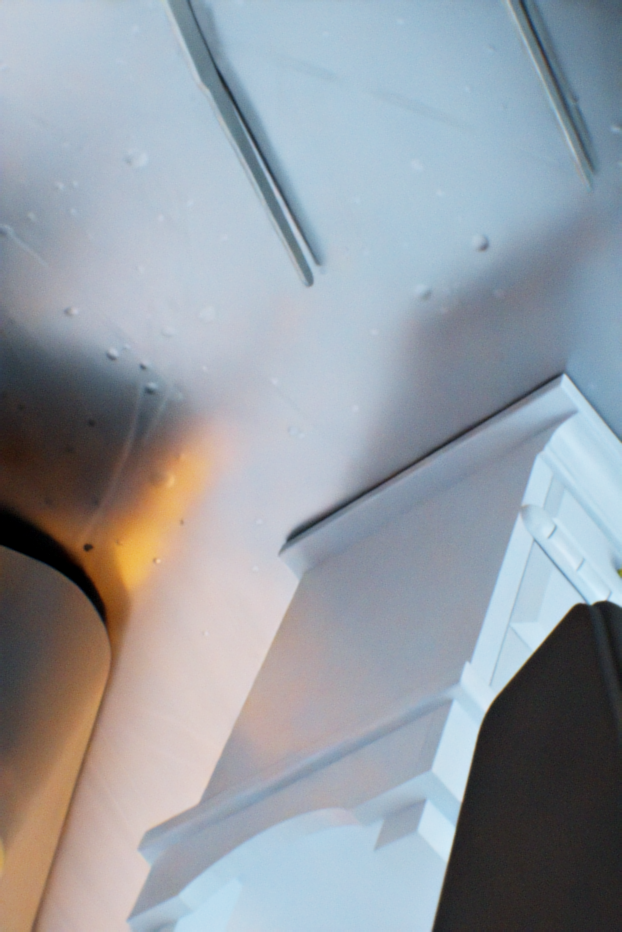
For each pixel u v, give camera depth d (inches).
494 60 8.83
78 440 10.49
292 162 9.34
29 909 11.71
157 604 10.93
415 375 9.76
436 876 7.40
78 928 12.45
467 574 8.87
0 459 10.69
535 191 9.10
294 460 10.20
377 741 7.90
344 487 10.21
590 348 9.44
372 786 7.61
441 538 9.43
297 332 9.81
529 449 9.54
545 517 9.01
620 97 8.76
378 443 10.02
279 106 9.21
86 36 9.27
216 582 10.74
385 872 8.28
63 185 9.71
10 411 10.50
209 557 10.67
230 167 9.43
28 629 10.35
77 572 10.95
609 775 4.06
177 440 10.33
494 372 9.64
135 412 10.30
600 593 9.10
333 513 10.31
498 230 9.25
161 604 10.92
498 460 9.71
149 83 9.31
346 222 9.43
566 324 9.41
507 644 8.39
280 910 8.55
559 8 8.63
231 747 9.21
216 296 9.82
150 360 10.11
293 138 9.27
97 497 10.65
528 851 4.27
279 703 9.22
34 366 10.31
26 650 10.25
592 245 9.17
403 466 10.05
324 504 10.30
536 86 8.84
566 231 9.16
